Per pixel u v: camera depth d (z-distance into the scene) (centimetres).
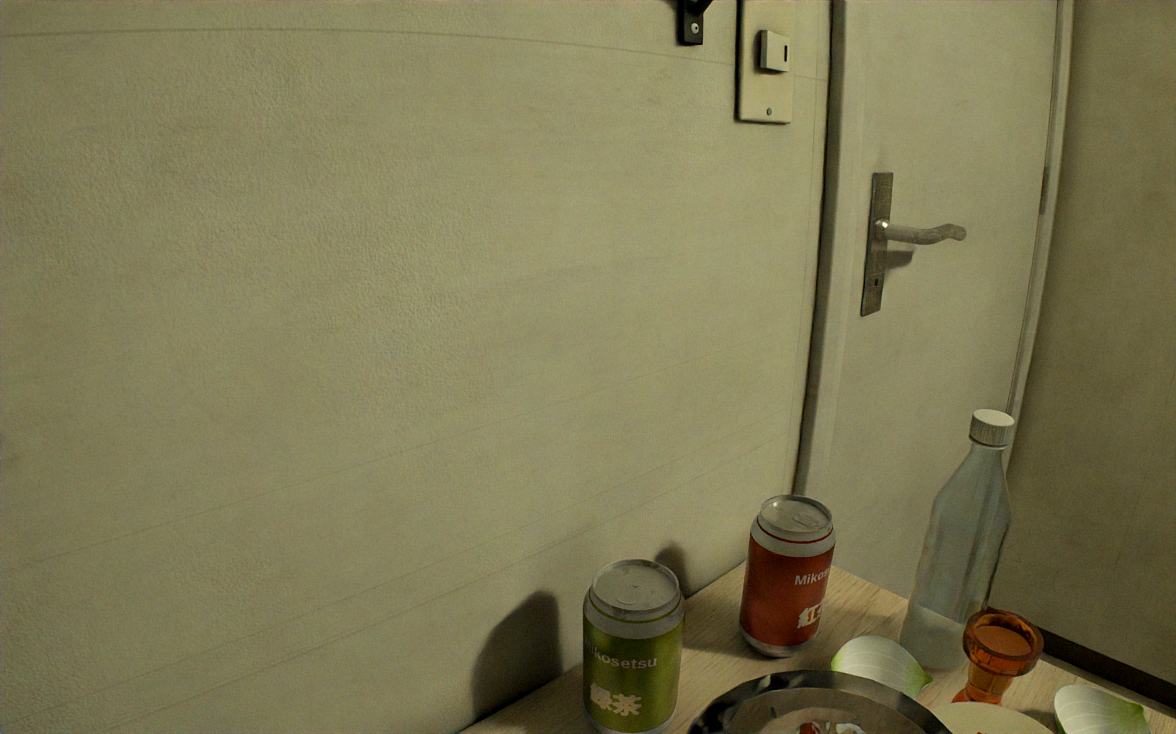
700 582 61.6
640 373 49.0
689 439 54.9
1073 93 117.4
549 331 42.5
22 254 22.6
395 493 37.7
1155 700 122.1
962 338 97.5
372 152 32.1
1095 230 120.3
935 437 99.1
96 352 25.5
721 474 59.3
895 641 53.3
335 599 36.4
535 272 40.7
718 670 51.2
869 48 61.0
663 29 42.7
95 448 26.2
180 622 30.3
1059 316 129.4
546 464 45.0
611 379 47.2
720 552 62.6
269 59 27.5
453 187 35.7
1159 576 119.9
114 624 27.9
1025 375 128.9
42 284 23.4
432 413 38.2
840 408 72.8
